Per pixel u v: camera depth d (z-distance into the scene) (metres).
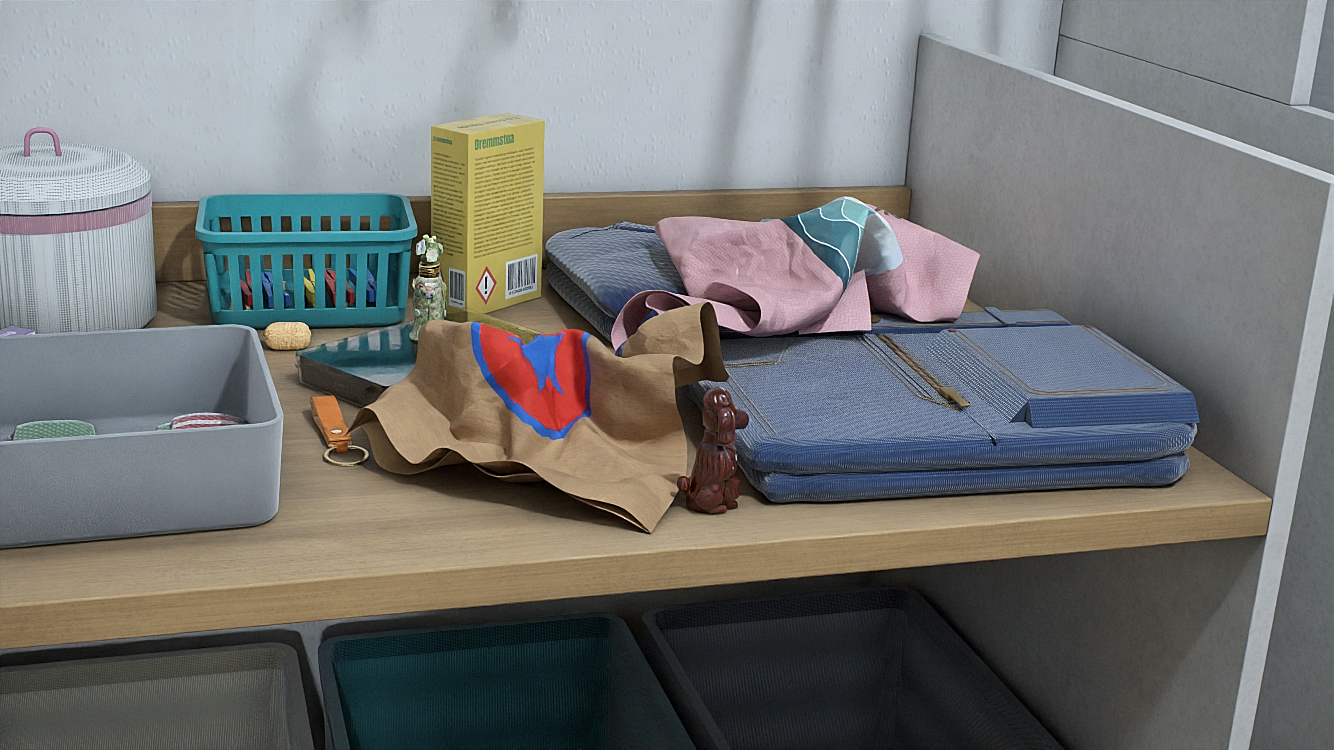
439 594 1.002
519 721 1.627
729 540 1.052
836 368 1.243
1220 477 1.188
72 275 1.306
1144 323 1.298
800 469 1.099
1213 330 1.212
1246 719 1.217
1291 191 1.120
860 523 1.086
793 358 1.260
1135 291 1.308
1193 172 1.226
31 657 1.613
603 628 1.617
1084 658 1.411
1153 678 1.312
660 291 1.252
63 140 1.464
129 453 0.990
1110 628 1.369
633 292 1.378
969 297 1.579
